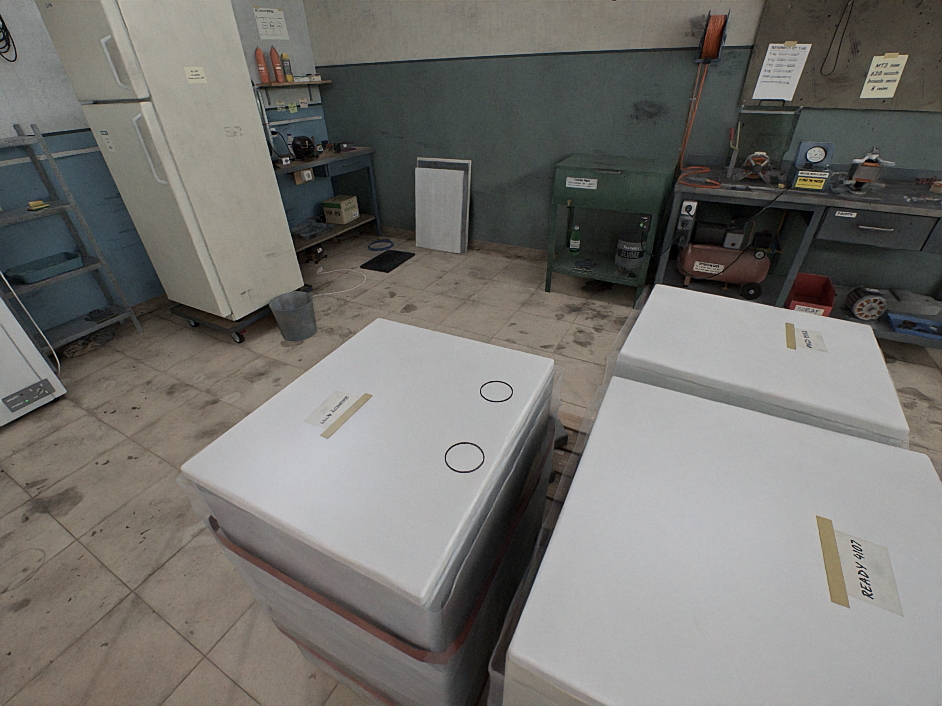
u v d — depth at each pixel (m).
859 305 2.331
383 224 4.421
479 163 3.577
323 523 0.631
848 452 0.712
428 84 3.434
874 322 2.339
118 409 2.178
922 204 1.950
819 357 0.957
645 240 2.951
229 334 2.800
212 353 2.609
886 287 2.670
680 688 0.446
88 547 1.518
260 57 3.292
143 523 1.601
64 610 1.330
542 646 0.486
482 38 3.066
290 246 2.803
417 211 3.974
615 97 2.863
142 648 1.236
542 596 0.533
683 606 0.517
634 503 0.644
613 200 2.627
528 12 2.846
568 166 2.647
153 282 3.105
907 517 0.604
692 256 2.666
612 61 2.766
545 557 0.578
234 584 1.397
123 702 1.123
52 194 2.449
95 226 2.705
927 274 2.535
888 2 2.053
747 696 0.437
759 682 0.447
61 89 2.386
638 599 0.526
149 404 2.206
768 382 0.887
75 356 2.610
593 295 3.126
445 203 3.803
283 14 3.452
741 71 2.482
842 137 2.413
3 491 1.740
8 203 2.313
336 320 2.917
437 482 0.689
